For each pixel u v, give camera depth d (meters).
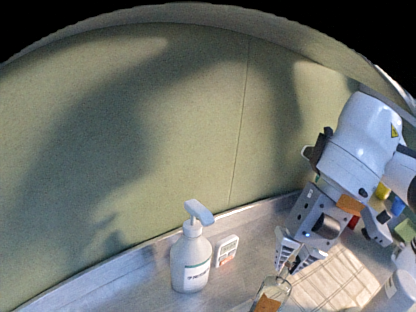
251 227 0.661
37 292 0.460
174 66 0.231
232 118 0.380
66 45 0.097
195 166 0.448
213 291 0.542
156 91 0.267
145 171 0.399
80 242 0.441
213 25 0.134
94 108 0.245
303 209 0.285
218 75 0.274
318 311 0.523
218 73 0.270
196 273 0.480
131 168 0.378
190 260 0.448
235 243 0.544
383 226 0.189
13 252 0.355
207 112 0.346
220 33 0.167
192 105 0.321
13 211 0.299
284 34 0.100
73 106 0.223
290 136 0.489
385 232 0.186
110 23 0.072
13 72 0.085
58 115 0.221
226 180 0.526
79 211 0.387
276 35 0.123
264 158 0.521
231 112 0.366
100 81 0.206
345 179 0.213
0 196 0.262
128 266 0.545
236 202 0.610
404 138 0.699
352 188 0.215
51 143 0.254
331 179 0.235
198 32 0.160
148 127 0.324
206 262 0.472
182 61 0.225
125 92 0.246
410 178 0.161
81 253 0.463
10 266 0.370
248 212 0.635
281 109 0.398
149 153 0.371
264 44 0.202
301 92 0.358
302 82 0.326
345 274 0.589
